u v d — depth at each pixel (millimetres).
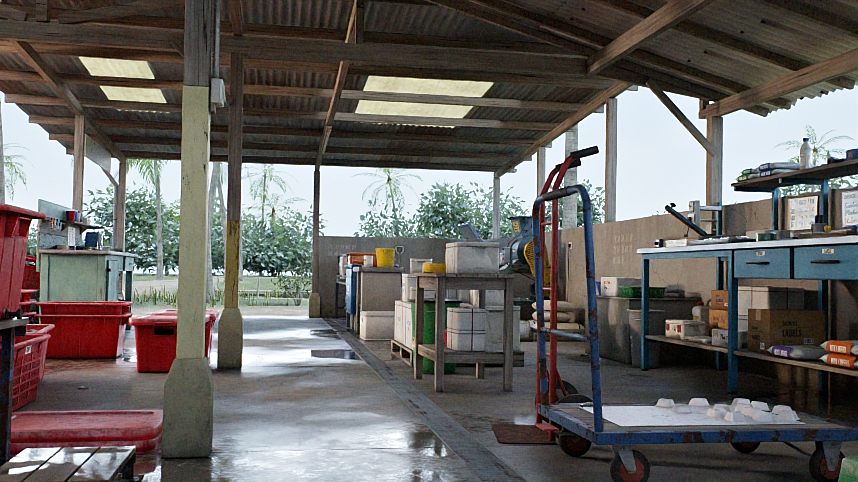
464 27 7077
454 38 7259
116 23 6759
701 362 6430
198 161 3009
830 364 4010
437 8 6670
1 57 7948
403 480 2659
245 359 6233
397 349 6870
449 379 5238
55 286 7584
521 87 8815
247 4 6644
